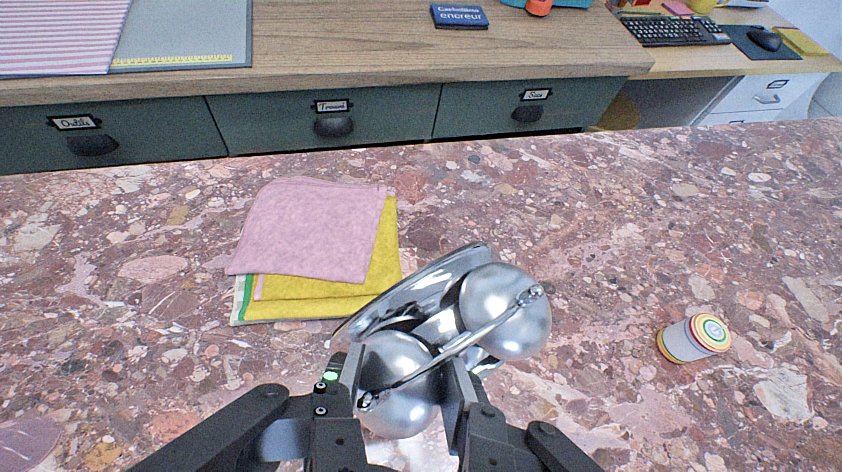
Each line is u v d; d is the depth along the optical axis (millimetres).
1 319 342
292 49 638
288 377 344
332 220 410
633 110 1340
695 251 479
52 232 395
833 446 363
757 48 1095
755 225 517
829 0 1612
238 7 686
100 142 637
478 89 741
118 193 431
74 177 436
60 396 314
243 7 688
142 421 312
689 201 528
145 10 650
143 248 397
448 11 739
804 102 2164
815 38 1801
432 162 513
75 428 303
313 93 664
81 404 313
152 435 307
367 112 728
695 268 464
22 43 561
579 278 437
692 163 574
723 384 386
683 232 495
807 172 596
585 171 537
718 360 400
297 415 111
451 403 140
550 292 423
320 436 89
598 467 103
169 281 381
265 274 380
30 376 320
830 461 354
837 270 489
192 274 387
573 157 551
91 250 389
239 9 683
